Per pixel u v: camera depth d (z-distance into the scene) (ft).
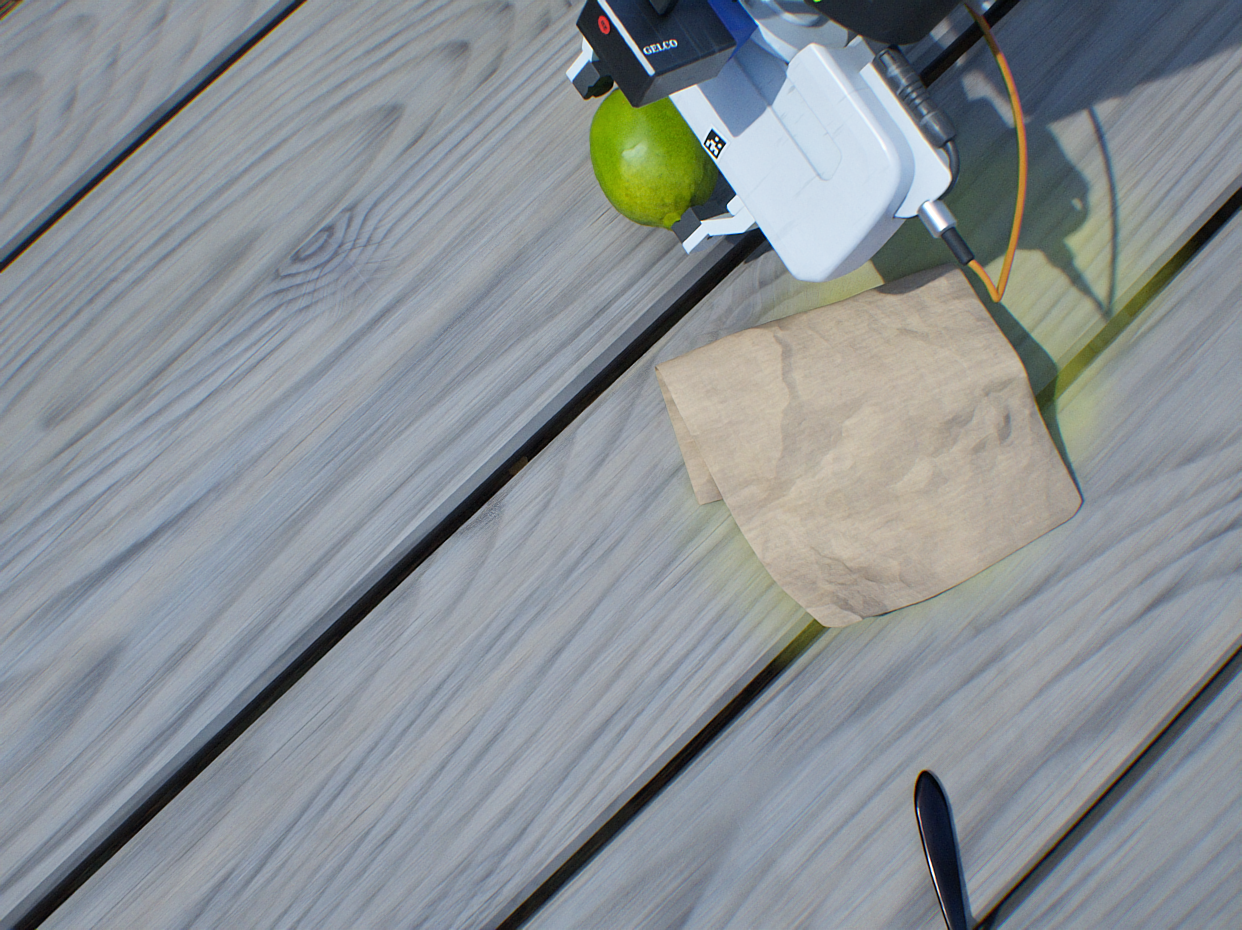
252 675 2.291
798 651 4.706
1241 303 2.395
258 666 2.294
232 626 2.303
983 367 2.246
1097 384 2.371
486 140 2.429
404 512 2.333
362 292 2.388
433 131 2.442
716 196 2.417
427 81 3.515
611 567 2.322
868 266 2.400
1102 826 2.274
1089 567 2.325
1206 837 2.262
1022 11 2.473
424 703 2.287
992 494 2.296
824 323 2.311
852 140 1.986
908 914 2.240
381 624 2.306
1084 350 3.607
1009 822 2.262
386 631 2.304
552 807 2.264
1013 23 2.469
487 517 2.333
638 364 2.383
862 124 1.971
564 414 2.446
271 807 2.260
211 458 2.344
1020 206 2.038
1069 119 2.443
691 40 1.878
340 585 2.314
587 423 2.357
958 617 2.312
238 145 3.488
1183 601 2.317
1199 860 2.256
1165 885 2.250
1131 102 2.449
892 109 1.986
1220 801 2.271
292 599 2.310
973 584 2.320
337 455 2.346
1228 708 2.293
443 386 2.365
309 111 3.502
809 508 2.313
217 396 2.360
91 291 3.430
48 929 2.229
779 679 2.310
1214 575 2.324
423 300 2.386
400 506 2.334
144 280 3.435
